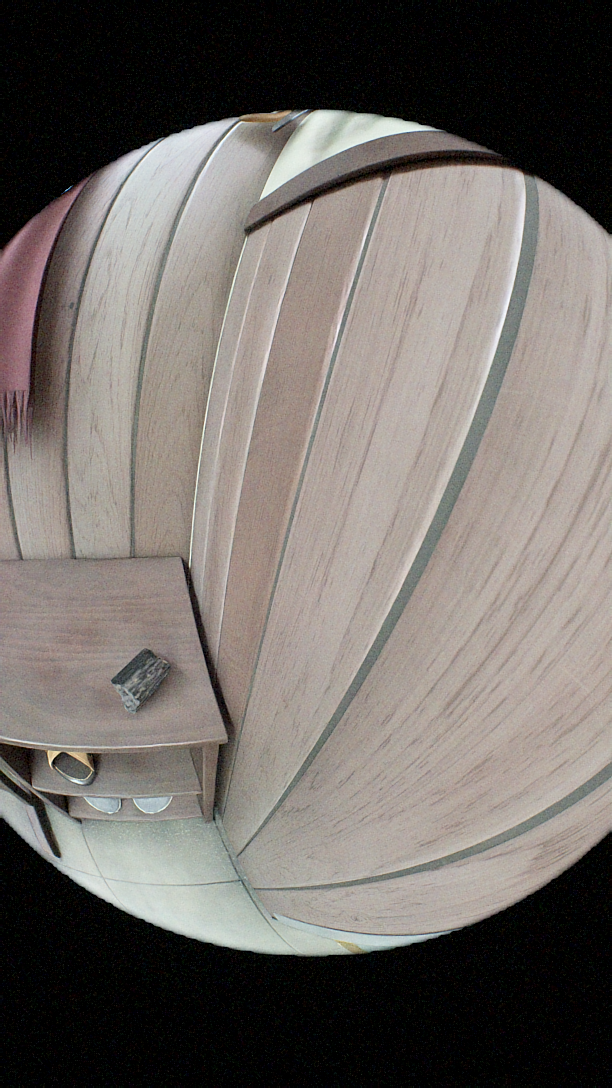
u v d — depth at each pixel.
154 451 0.454
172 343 0.383
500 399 0.090
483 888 0.068
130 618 0.428
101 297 0.308
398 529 0.133
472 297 0.092
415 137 0.071
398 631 0.133
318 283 0.179
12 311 0.211
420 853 0.107
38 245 0.174
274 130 0.118
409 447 0.126
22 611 0.366
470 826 0.088
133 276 0.310
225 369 0.367
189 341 0.391
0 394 0.258
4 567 0.408
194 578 0.537
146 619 0.436
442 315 0.105
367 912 0.130
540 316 0.071
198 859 0.506
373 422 0.144
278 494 0.232
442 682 0.111
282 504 0.227
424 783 0.113
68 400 0.364
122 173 0.184
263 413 0.256
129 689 0.305
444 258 0.098
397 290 0.123
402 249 0.116
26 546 0.434
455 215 0.086
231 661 0.356
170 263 0.319
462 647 0.105
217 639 0.410
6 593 0.375
